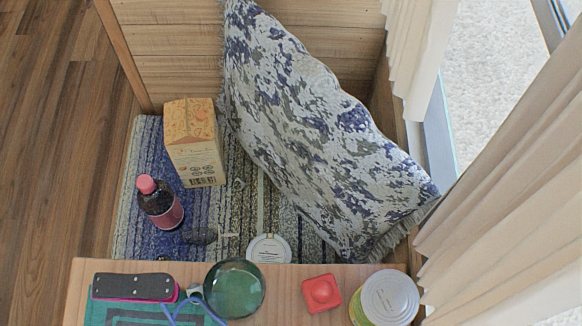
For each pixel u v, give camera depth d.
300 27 0.829
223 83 0.896
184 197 0.949
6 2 1.854
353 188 0.655
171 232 0.915
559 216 0.226
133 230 0.924
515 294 0.267
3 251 1.371
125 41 0.854
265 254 0.837
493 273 0.316
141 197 0.782
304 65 0.672
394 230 0.711
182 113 0.790
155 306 0.629
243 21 0.710
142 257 0.895
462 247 0.389
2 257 1.363
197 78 0.971
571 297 0.231
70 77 1.681
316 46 0.879
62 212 1.443
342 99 0.651
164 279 0.587
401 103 0.744
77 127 1.586
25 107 1.615
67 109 1.617
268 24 0.694
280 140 0.750
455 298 0.391
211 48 0.881
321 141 0.661
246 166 0.985
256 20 0.695
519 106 0.261
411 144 0.693
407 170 0.599
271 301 0.642
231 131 0.986
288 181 0.829
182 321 0.622
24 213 1.433
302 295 0.647
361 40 0.862
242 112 0.823
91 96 1.646
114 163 1.530
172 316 0.618
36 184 1.482
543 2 0.392
